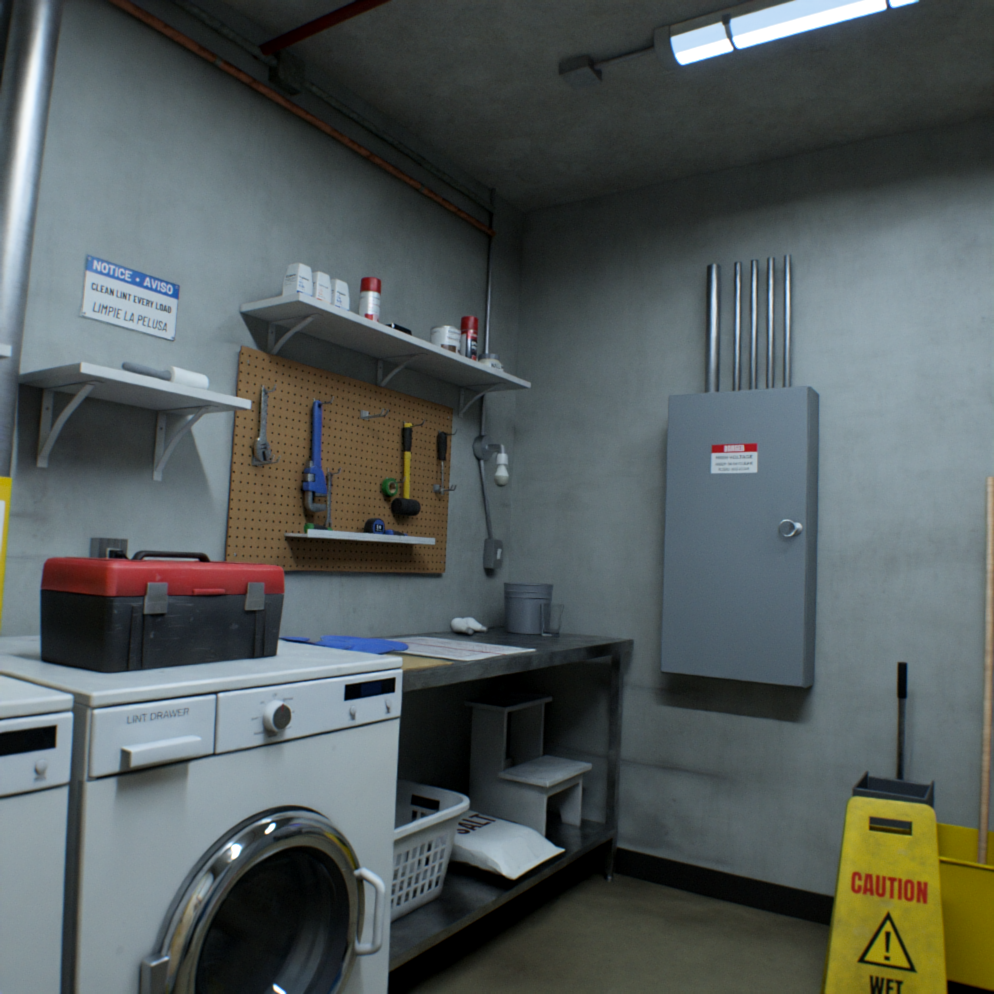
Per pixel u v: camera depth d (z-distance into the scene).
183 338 2.125
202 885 1.233
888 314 2.722
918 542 2.614
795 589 2.660
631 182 3.237
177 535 2.110
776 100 2.595
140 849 1.179
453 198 3.138
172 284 2.091
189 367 2.141
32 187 1.684
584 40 2.342
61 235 1.843
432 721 3.015
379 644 2.214
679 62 2.308
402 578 2.875
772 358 2.872
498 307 3.403
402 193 2.880
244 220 2.292
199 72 2.157
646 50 2.345
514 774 2.844
